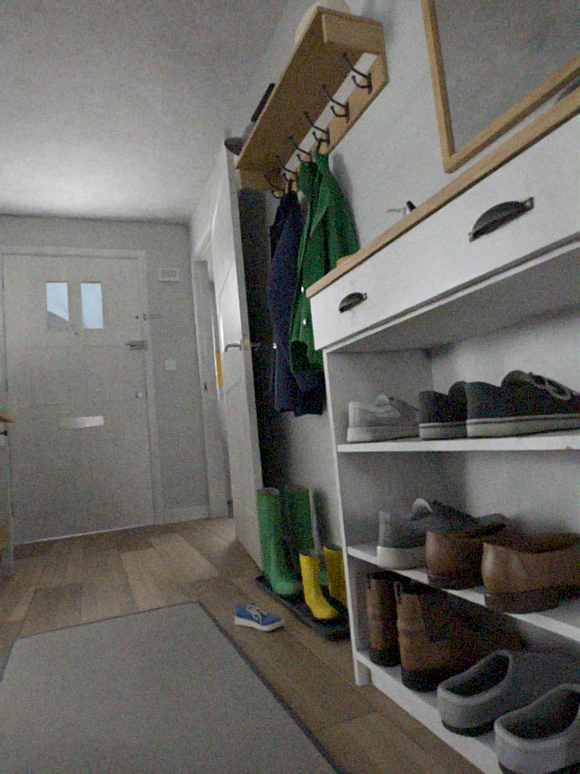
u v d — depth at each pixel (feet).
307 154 6.323
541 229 2.001
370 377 4.113
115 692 3.966
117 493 12.310
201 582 6.988
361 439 3.618
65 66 7.658
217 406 13.068
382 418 3.701
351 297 3.321
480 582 2.658
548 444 2.120
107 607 6.240
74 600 6.665
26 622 5.931
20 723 3.612
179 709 3.624
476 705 2.635
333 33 4.643
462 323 3.288
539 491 3.359
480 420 2.470
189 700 3.741
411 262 2.798
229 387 9.237
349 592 3.831
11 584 7.821
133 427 12.631
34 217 12.361
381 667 3.493
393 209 4.146
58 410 12.049
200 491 13.046
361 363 4.098
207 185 11.559
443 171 4.183
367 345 3.817
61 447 11.977
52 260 12.397
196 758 3.034
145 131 9.465
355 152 5.464
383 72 4.804
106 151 9.977
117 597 6.630
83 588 7.224
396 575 3.799
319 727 3.277
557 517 3.237
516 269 2.215
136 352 12.875
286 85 5.578
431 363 4.340
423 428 2.867
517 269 2.210
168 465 12.831
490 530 3.002
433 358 4.311
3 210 11.915
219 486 12.804
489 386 2.472
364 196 5.344
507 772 2.276
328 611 5.047
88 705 3.795
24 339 11.960
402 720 3.266
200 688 3.911
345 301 3.358
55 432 11.968
